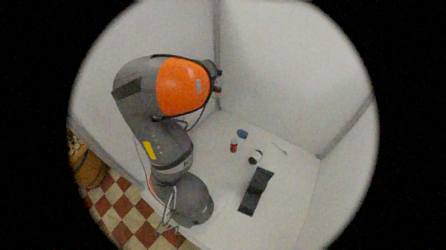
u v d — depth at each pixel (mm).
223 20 764
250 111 1194
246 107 1190
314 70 673
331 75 626
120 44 412
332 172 726
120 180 1589
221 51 948
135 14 388
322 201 663
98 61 370
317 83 710
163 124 325
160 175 360
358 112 615
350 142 650
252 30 722
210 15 722
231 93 1180
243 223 744
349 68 532
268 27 658
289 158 1041
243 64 928
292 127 1039
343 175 583
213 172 967
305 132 991
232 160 1032
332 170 739
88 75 359
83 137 411
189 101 250
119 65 456
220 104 1354
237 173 965
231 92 1173
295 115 954
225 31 816
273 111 1053
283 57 736
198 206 466
